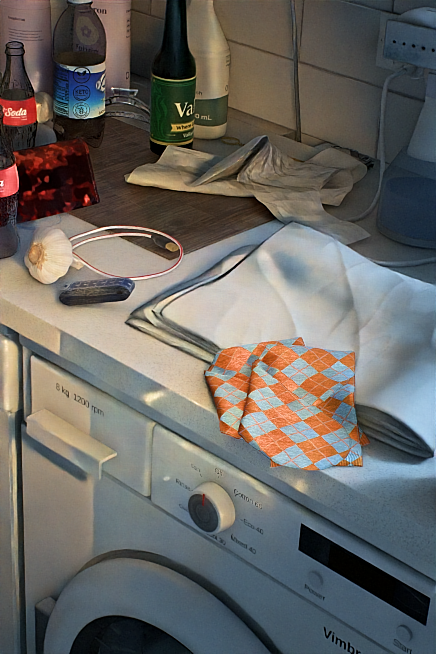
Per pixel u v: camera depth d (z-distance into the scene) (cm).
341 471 116.6
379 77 180.0
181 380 129.1
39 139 175.3
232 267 147.3
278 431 120.2
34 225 159.7
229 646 134.7
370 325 135.1
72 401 146.0
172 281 148.2
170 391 127.6
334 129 188.4
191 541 139.6
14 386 155.6
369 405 121.0
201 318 136.9
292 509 126.3
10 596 170.2
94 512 150.6
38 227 145.4
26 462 157.3
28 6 185.2
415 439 119.7
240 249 150.4
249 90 197.4
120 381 132.7
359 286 138.7
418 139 156.8
